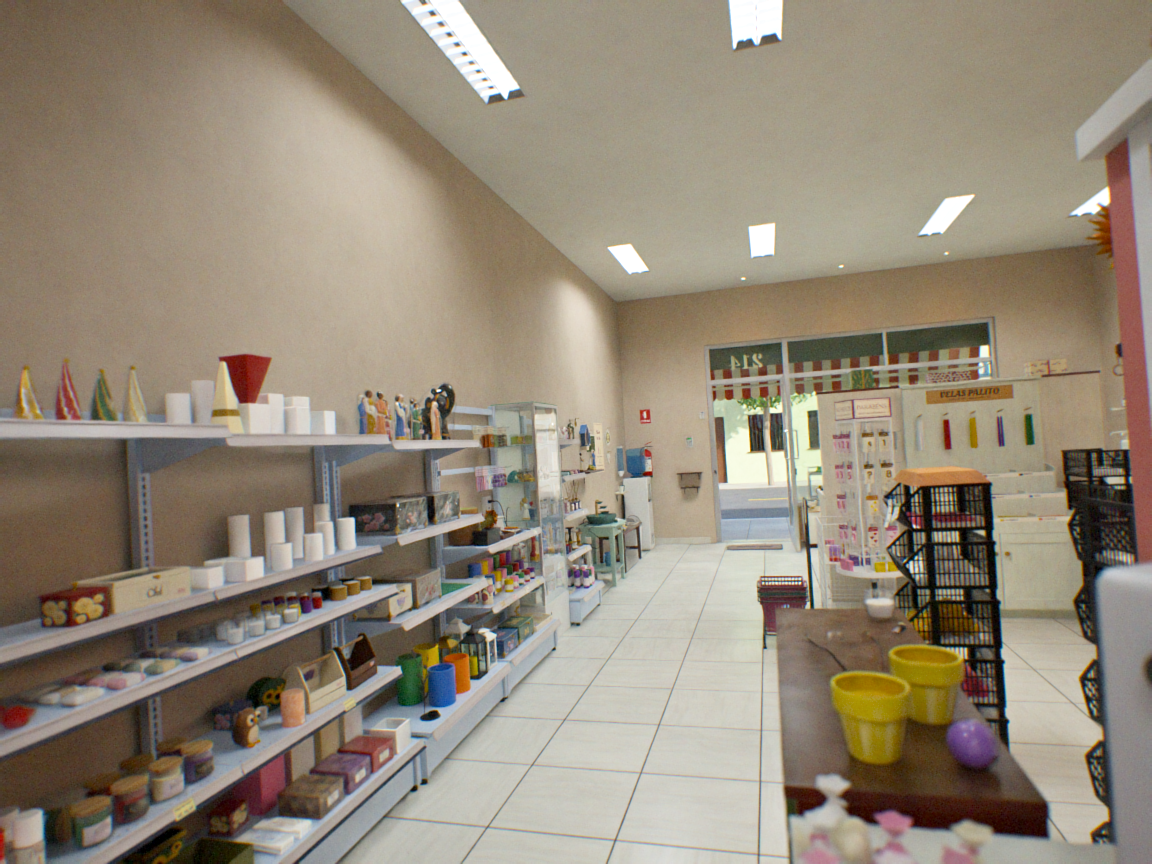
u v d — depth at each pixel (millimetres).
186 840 2149
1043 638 4298
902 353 9513
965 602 2648
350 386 3271
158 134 2293
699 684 3870
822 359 9084
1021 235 7417
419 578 3183
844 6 3243
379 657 3357
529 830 2479
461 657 3447
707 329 9212
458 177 4644
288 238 2904
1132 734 545
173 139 2352
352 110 3441
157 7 2321
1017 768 866
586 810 2593
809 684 1206
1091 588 1907
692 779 2782
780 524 10723
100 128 2087
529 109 4043
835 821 696
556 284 6749
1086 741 2890
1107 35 3618
